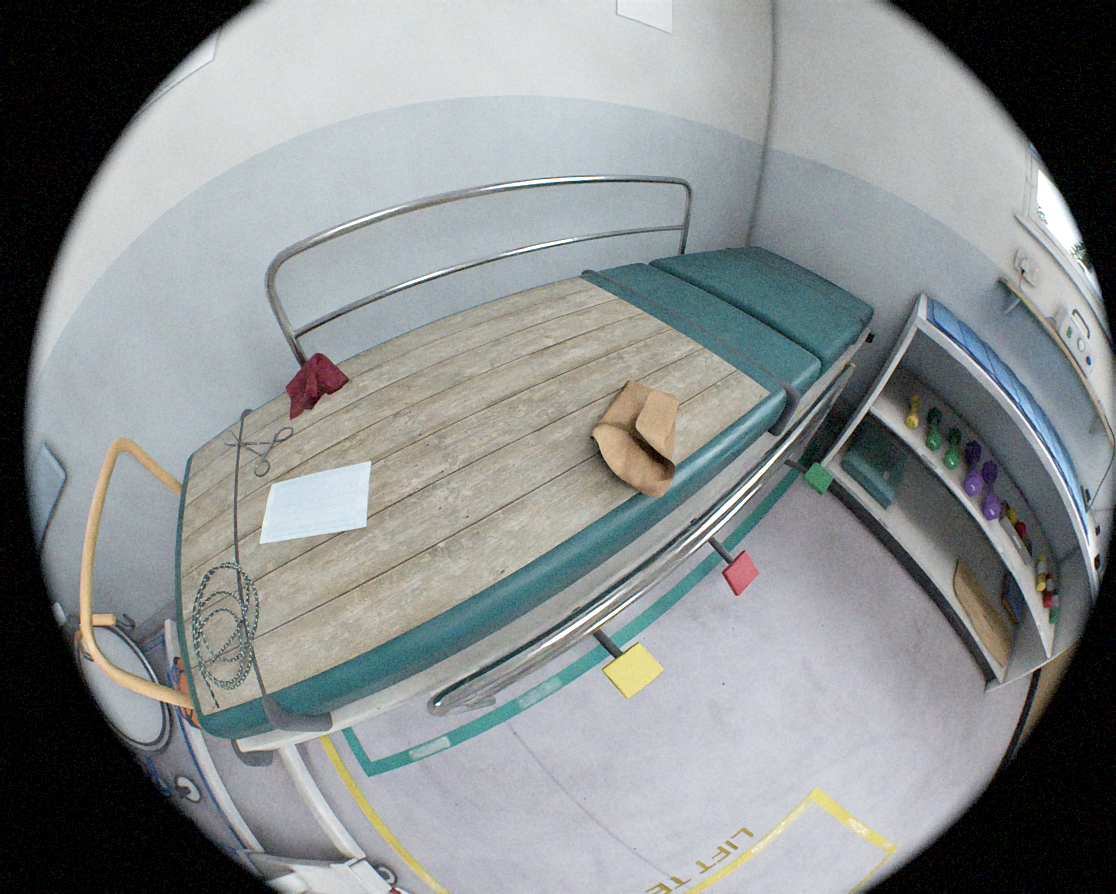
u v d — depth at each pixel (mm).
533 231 770
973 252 442
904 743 361
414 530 335
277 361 565
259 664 202
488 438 422
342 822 302
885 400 785
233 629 218
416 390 485
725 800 437
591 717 642
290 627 242
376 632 258
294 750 389
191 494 330
